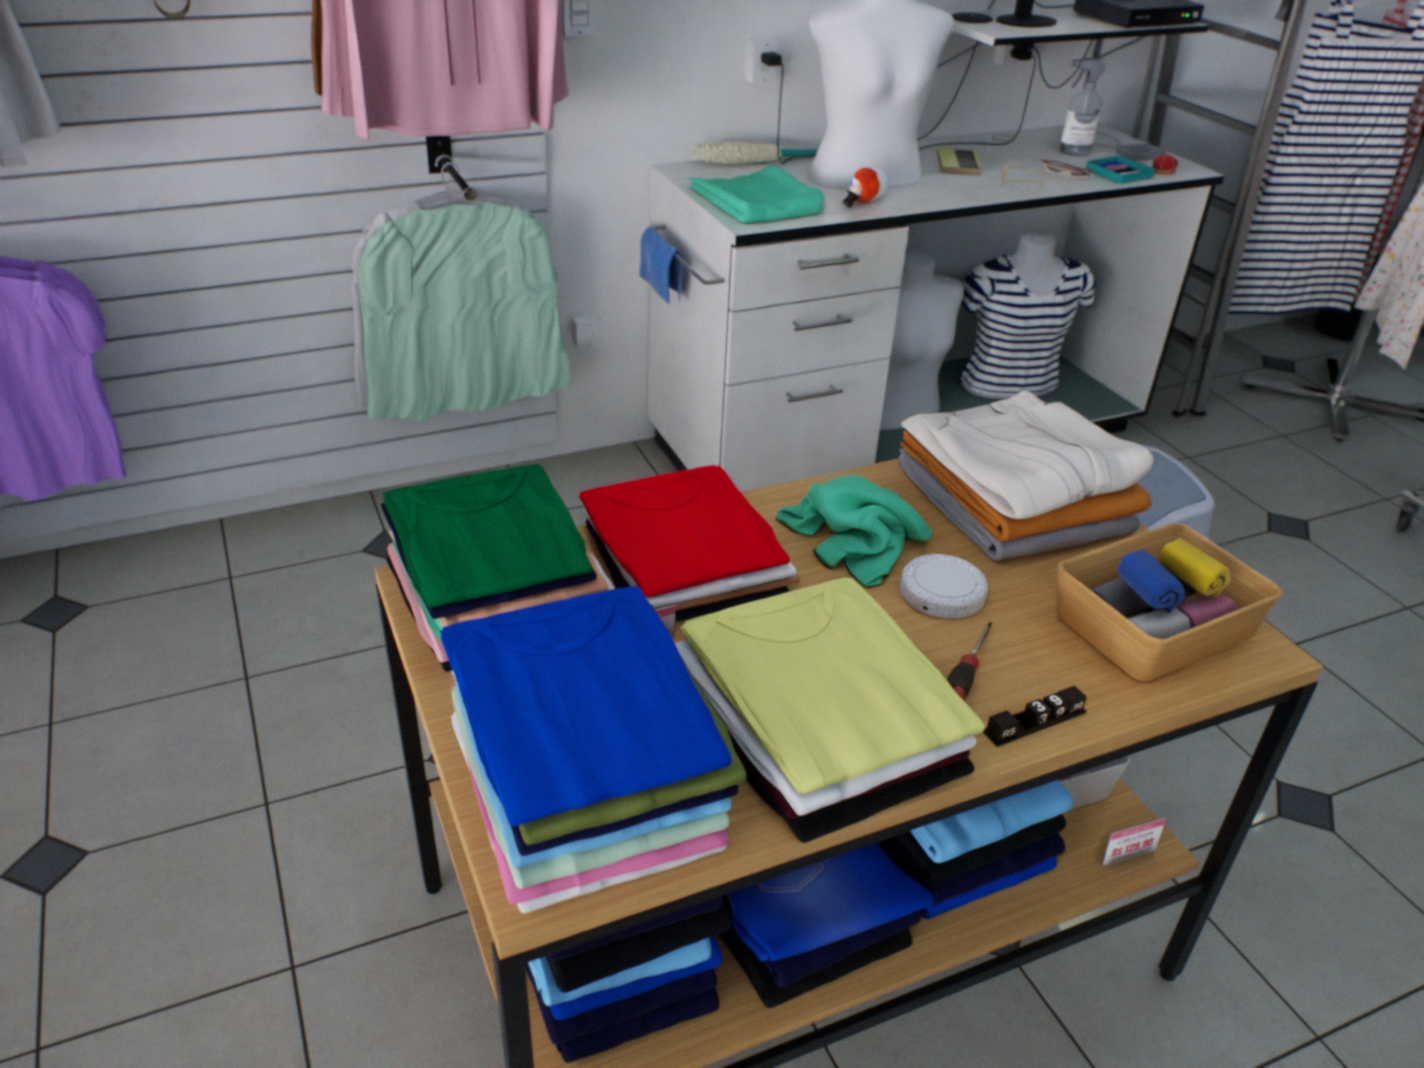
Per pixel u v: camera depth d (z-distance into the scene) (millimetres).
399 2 2291
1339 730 2587
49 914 2064
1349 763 2503
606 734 1223
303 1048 1877
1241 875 2241
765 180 2892
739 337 2794
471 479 1671
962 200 2899
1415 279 3198
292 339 2887
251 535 3036
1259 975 2060
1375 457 3611
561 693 1275
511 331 2999
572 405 3355
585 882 1222
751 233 2649
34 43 2334
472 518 1590
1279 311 3674
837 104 2832
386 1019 1923
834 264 2742
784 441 3036
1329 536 3233
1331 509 3350
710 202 2813
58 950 2005
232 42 2476
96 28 2362
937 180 3023
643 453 3460
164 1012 1918
